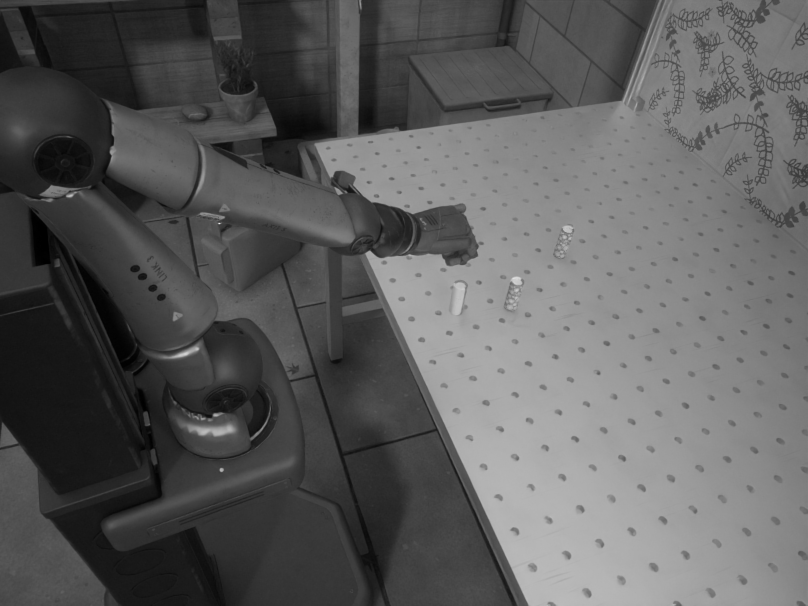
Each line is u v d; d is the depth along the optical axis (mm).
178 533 865
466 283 1071
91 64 2370
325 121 2869
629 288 1186
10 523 1595
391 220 789
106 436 672
